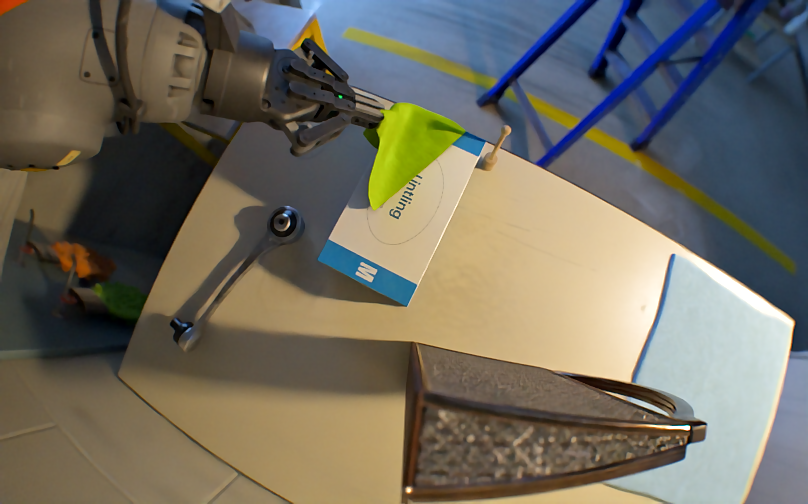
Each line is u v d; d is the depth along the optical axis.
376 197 0.386
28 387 0.248
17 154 0.123
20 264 0.417
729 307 0.426
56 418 0.247
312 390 0.407
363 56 1.536
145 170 1.024
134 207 1.036
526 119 1.461
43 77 0.116
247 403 0.401
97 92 0.150
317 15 1.609
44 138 0.130
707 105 1.529
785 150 1.490
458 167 0.407
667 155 1.440
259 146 0.484
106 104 0.161
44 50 0.110
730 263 1.315
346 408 0.403
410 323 0.429
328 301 0.434
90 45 0.130
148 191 1.077
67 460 0.212
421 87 1.493
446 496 0.152
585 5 0.923
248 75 0.211
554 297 0.436
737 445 0.372
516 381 0.269
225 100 0.215
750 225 1.363
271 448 0.387
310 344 0.421
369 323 0.428
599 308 0.433
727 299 0.428
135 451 0.297
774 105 1.574
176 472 0.311
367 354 0.419
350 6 1.623
